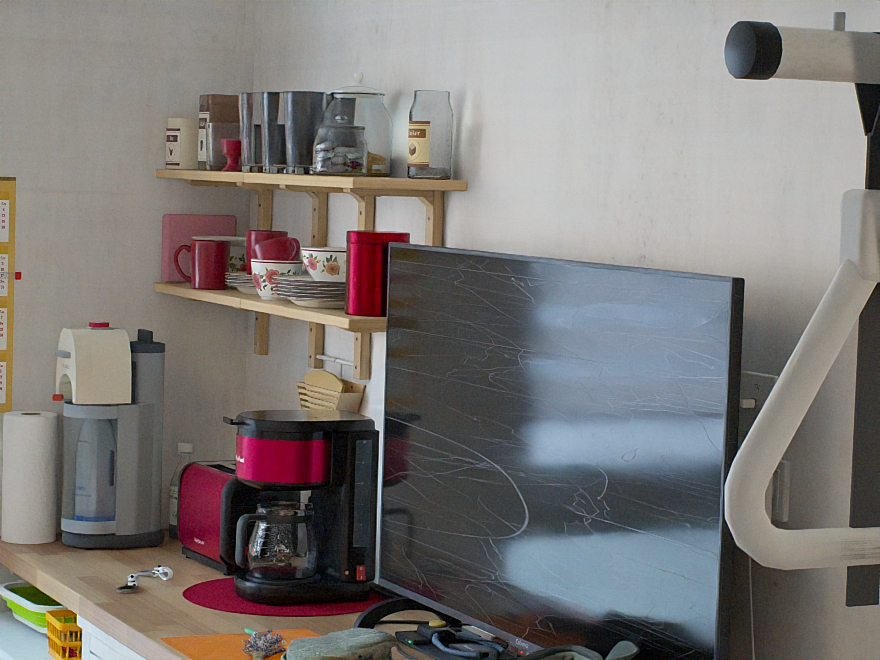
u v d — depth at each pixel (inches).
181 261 179.65
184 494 169.04
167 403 182.85
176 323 182.64
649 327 116.77
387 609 143.12
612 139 131.65
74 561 167.09
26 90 175.60
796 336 114.95
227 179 165.64
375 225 162.12
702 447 112.22
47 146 176.70
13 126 175.37
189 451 177.75
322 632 144.54
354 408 164.29
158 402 174.29
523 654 129.35
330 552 155.45
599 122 133.02
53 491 175.05
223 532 162.30
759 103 117.91
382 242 147.33
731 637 120.44
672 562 114.79
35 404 177.95
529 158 140.92
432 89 153.52
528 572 128.84
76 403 170.04
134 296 180.87
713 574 111.34
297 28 175.36
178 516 170.06
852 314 56.35
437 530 139.62
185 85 181.34
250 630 142.39
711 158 122.08
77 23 176.98
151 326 181.71
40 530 174.25
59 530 179.66
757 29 54.38
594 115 133.55
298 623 147.14
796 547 56.18
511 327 130.65
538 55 139.82
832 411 112.18
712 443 111.39
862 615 109.99
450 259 137.87
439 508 139.35
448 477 138.20
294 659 126.29
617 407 119.74
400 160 158.23
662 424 115.63
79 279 178.73
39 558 167.87
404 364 143.92
